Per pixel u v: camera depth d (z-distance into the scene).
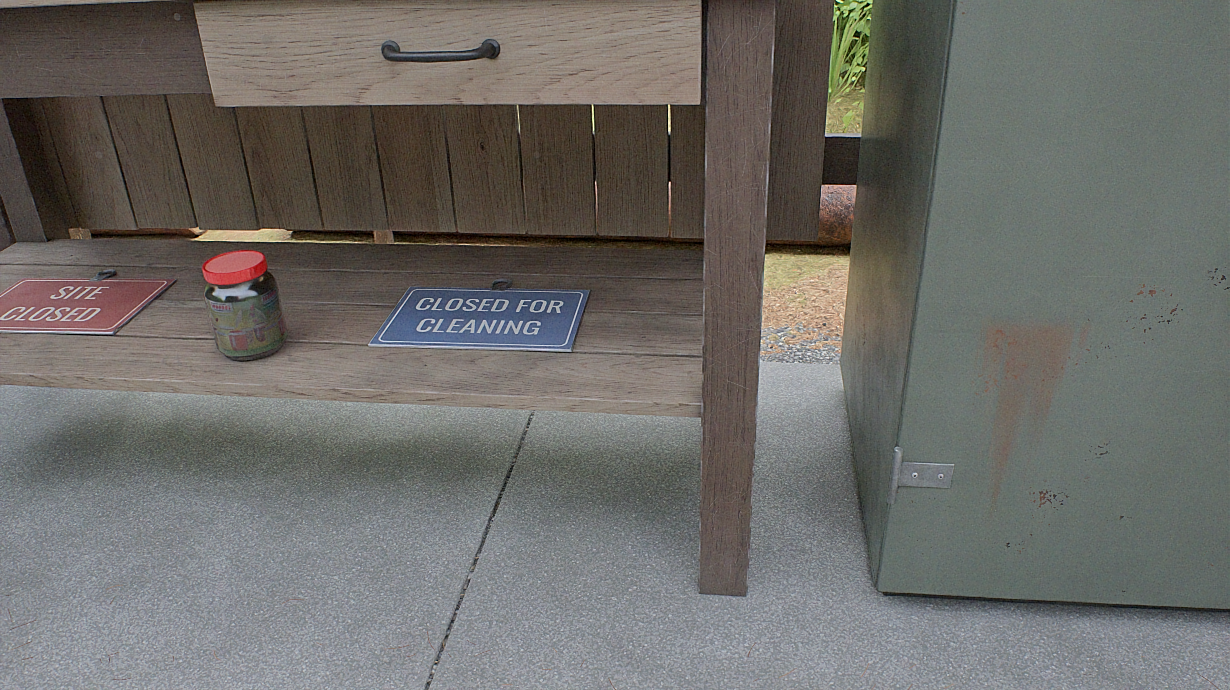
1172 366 1.035
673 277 1.538
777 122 1.591
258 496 1.551
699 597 1.315
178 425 1.753
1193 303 0.997
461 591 1.343
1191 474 1.099
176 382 1.283
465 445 1.669
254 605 1.323
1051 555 1.182
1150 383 1.049
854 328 1.587
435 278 1.562
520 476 1.582
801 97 1.565
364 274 1.586
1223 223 0.951
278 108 1.692
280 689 1.186
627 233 1.724
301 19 0.983
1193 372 1.035
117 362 1.334
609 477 1.573
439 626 1.279
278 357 1.333
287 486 1.574
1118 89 0.902
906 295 1.101
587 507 1.503
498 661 1.221
